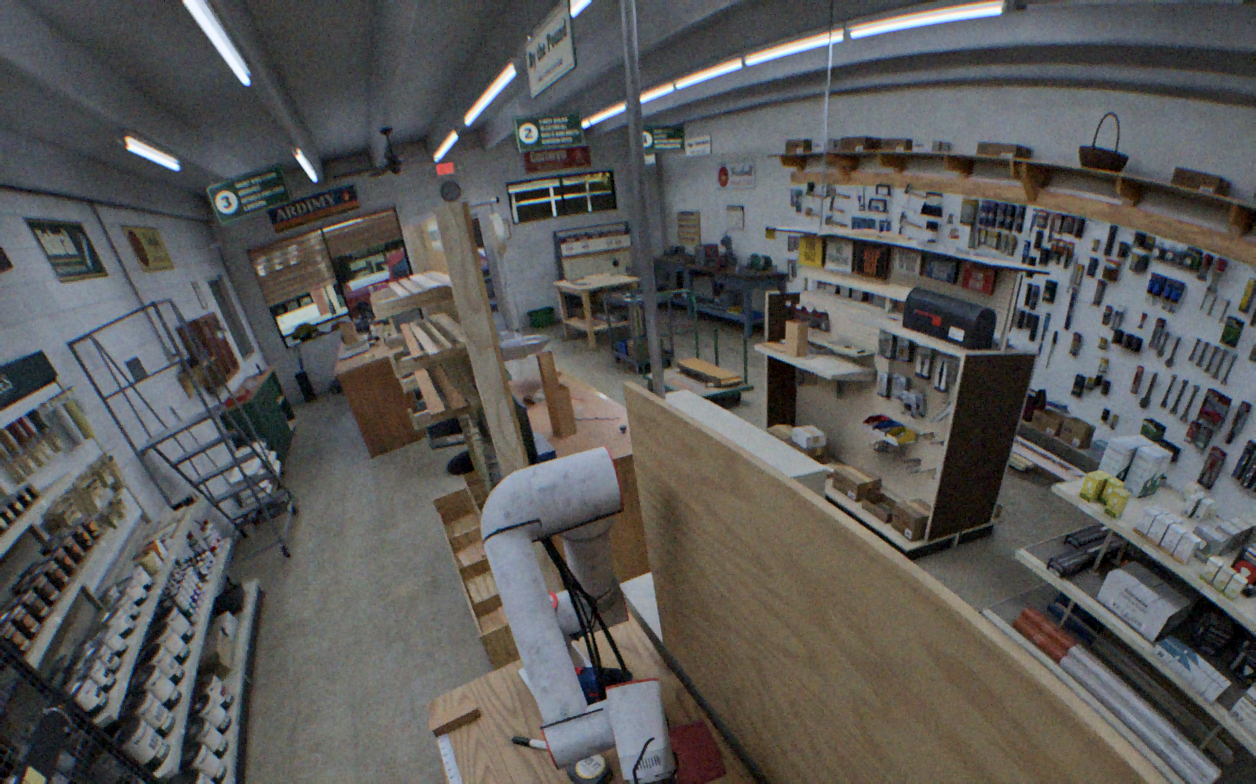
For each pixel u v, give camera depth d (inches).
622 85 134.39
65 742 49.81
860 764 31.17
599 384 207.35
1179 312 113.08
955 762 23.48
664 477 35.98
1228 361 110.11
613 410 96.36
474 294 52.78
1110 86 85.20
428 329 75.64
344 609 116.91
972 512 123.58
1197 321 110.55
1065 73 82.70
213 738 81.43
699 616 42.77
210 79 53.97
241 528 141.29
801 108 162.16
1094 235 117.77
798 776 40.13
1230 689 78.16
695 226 263.42
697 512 34.12
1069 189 114.78
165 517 89.58
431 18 63.23
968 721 21.53
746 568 32.01
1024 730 19.00
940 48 81.34
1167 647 80.06
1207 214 91.11
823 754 34.80
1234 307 100.13
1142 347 128.35
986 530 133.06
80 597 63.92
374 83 85.78
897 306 108.18
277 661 106.66
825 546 24.23
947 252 78.85
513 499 29.93
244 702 96.61
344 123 117.93
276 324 211.32
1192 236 96.55
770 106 171.90
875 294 109.65
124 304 84.34
